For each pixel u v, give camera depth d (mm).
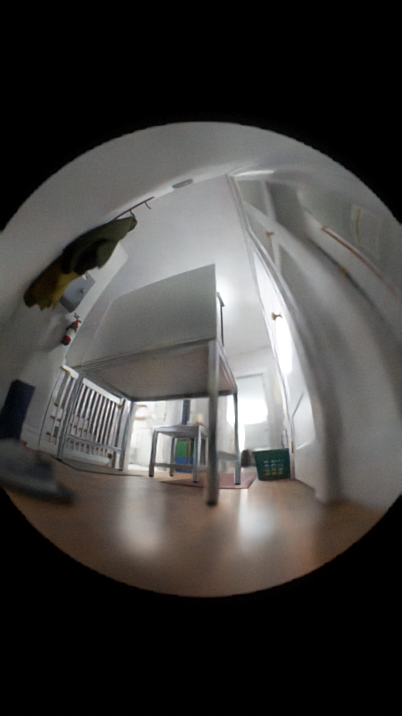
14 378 762
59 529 106
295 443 1024
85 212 202
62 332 1239
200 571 103
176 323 1034
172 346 953
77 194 93
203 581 78
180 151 109
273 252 809
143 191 387
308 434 706
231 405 7550
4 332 693
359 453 245
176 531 244
